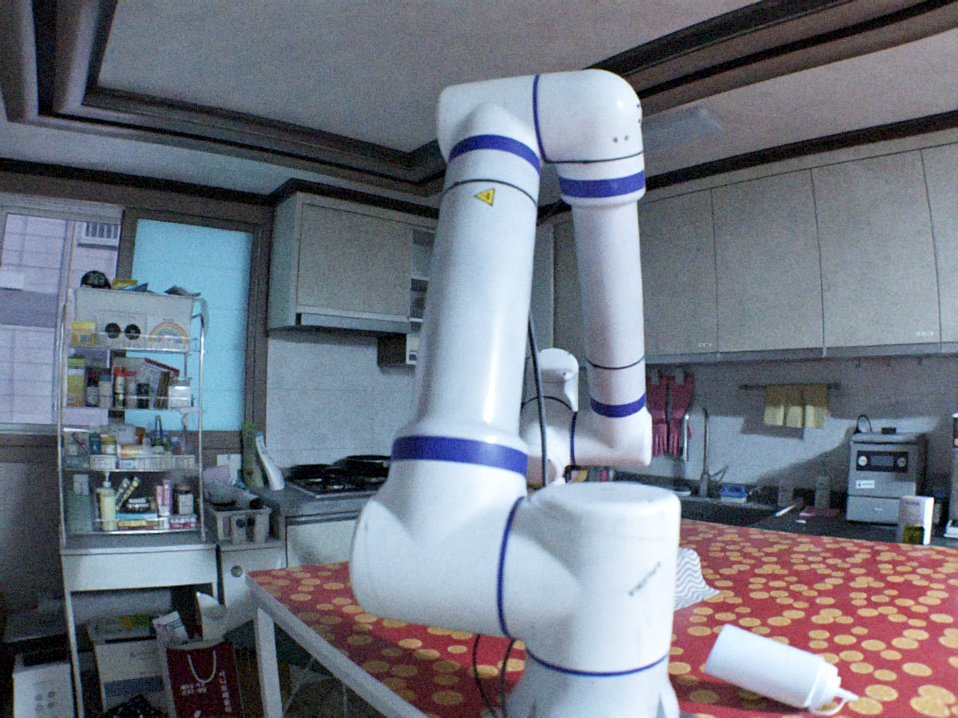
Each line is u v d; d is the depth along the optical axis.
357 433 3.151
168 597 2.443
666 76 1.616
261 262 2.822
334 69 1.725
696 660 0.801
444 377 0.679
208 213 2.645
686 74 1.590
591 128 0.779
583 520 0.554
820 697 0.581
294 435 2.921
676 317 2.454
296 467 2.820
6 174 2.004
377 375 3.243
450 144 0.834
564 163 0.823
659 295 2.524
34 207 2.199
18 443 2.037
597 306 0.932
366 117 2.093
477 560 0.584
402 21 1.473
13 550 1.995
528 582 0.565
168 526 2.030
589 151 0.798
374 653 0.843
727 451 2.560
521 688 0.599
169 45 1.463
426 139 2.311
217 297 2.710
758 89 1.642
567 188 0.851
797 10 1.207
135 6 1.245
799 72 1.495
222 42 1.494
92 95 1.632
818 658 0.616
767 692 0.618
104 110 1.688
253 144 2.138
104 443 1.896
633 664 0.541
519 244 0.751
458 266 0.724
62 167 2.144
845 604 0.948
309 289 2.673
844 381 2.160
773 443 2.390
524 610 0.567
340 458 3.080
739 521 2.334
